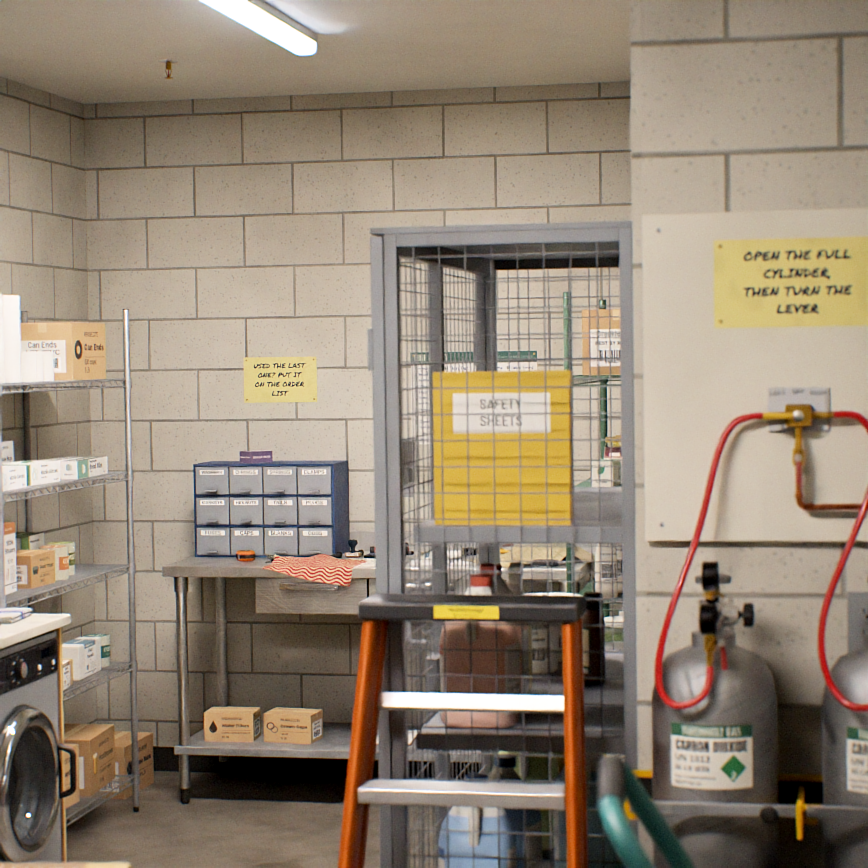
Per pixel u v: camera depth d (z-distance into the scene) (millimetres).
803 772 3631
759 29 3589
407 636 4009
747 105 3599
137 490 7991
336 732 7628
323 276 7801
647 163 3640
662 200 3637
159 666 8005
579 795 3534
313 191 7794
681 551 3658
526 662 4064
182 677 7390
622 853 1974
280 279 7836
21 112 7350
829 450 3577
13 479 6310
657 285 3625
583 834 3556
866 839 3377
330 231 7787
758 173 3601
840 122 3568
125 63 6895
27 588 6504
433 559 4305
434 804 3564
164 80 7330
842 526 3578
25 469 6414
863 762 3374
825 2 3565
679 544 3658
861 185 3566
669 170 3632
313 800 7446
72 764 5906
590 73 7310
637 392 3661
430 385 4321
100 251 7978
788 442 3591
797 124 3583
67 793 5908
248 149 7839
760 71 3592
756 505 3607
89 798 6910
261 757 7931
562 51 6767
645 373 3636
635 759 3711
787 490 3595
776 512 3601
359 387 7792
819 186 3580
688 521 3633
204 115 7868
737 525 3615
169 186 7910
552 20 6134
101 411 8007
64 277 7754
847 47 3560
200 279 7901
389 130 7724
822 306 3567
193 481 7943
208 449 7925
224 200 7867
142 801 7472
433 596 3730
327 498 7553
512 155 7633
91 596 8016
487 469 3813
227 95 7774
